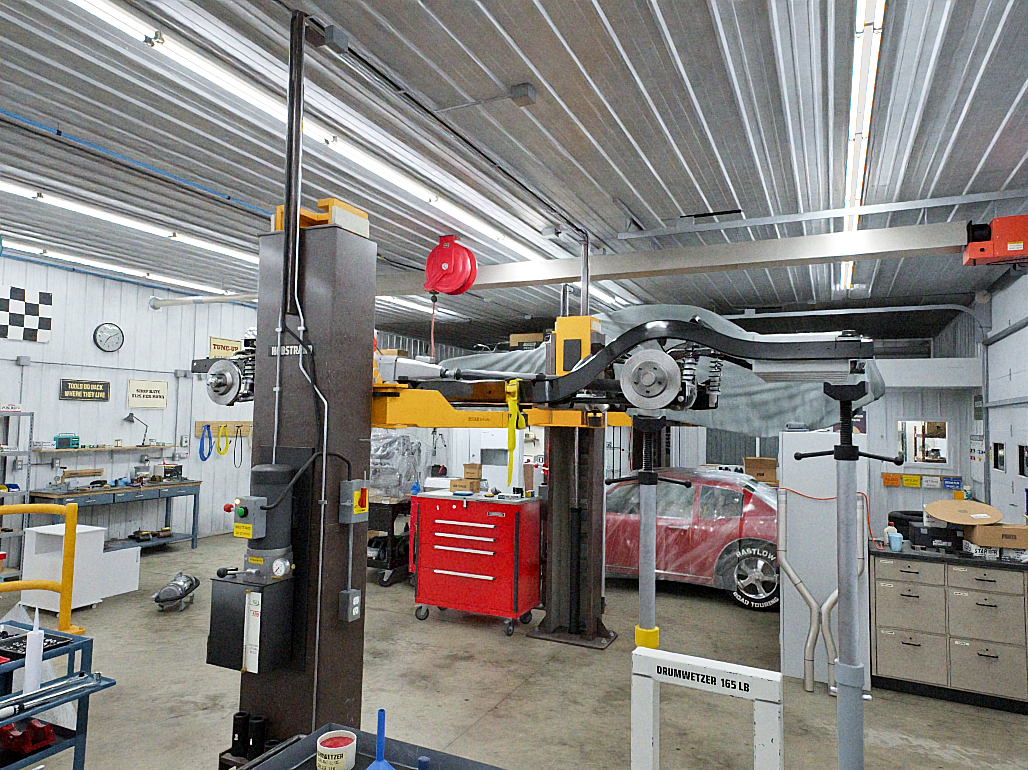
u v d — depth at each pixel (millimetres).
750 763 3743
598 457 5828
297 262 2792
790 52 3313
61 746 2686
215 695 4492
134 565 6804
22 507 5824
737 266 6238
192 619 6124
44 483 8175
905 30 3125
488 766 1877
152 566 8201
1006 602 4518
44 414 8174
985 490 8844
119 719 4141
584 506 6007
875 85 3613
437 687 4668
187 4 3038
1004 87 3643
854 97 3585
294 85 2818
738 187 5180
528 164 4789
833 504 4972
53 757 3695
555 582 5959
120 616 6196
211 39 3309
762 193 5291
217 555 8877
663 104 3854
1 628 2940
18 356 7899
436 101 3875
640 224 6046
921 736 4146
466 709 4328
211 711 4254
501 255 7447
